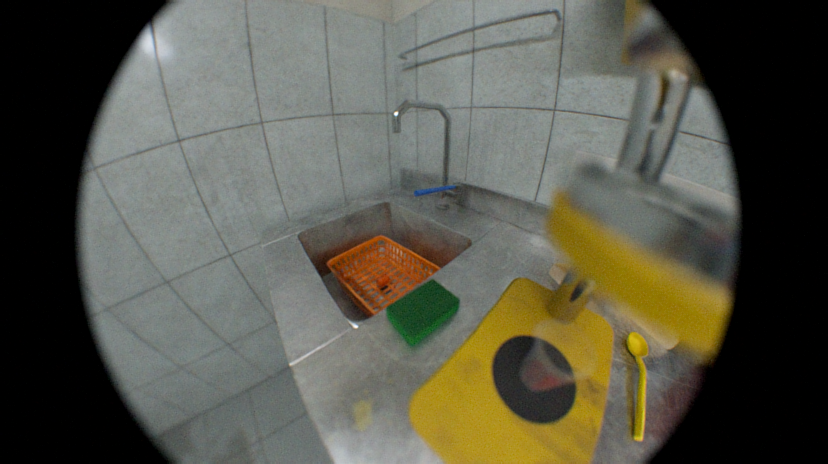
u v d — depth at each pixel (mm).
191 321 456
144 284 322
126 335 281
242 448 456
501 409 140
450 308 261
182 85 264
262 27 323
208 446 409
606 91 249
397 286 611
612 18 170
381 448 132
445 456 110
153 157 276
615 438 96
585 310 227
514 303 259
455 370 183
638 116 95
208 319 503
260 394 694
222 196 448
